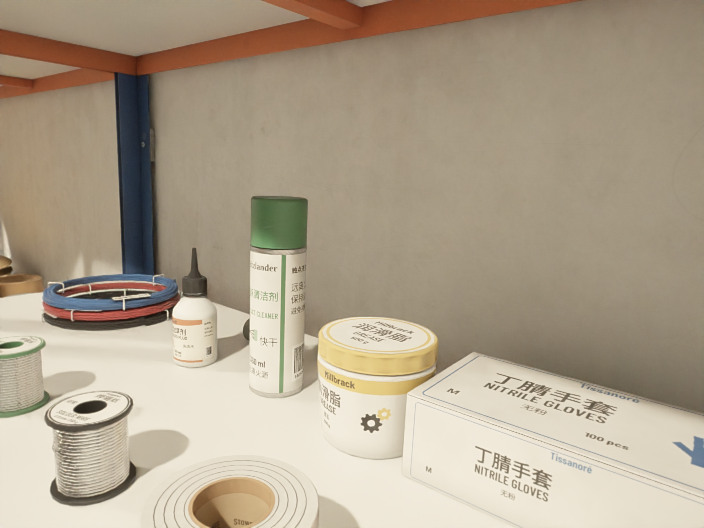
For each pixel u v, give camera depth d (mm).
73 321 681
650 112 423
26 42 788
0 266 1338
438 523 337
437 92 550
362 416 397
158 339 659
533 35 478
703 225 408
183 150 884
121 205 959
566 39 459
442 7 517
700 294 415
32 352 453
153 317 718
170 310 752
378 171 614
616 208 448
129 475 368
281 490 279
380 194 616
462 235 550
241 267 814
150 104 938
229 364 587
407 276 604
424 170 572
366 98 613
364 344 405
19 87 1257
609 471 294
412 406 374
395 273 615
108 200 1095
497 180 517
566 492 311
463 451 352
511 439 329
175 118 889
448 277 568
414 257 594
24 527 317
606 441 318
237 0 578
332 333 428
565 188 475
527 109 489
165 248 962
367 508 349
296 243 485
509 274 520
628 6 425
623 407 367
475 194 535
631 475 287
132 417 457
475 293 548
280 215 472
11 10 659
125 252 964
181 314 561
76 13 659
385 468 396
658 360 441
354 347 397
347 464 399
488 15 487
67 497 342
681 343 428
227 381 541
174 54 840
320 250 694
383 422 397
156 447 411
